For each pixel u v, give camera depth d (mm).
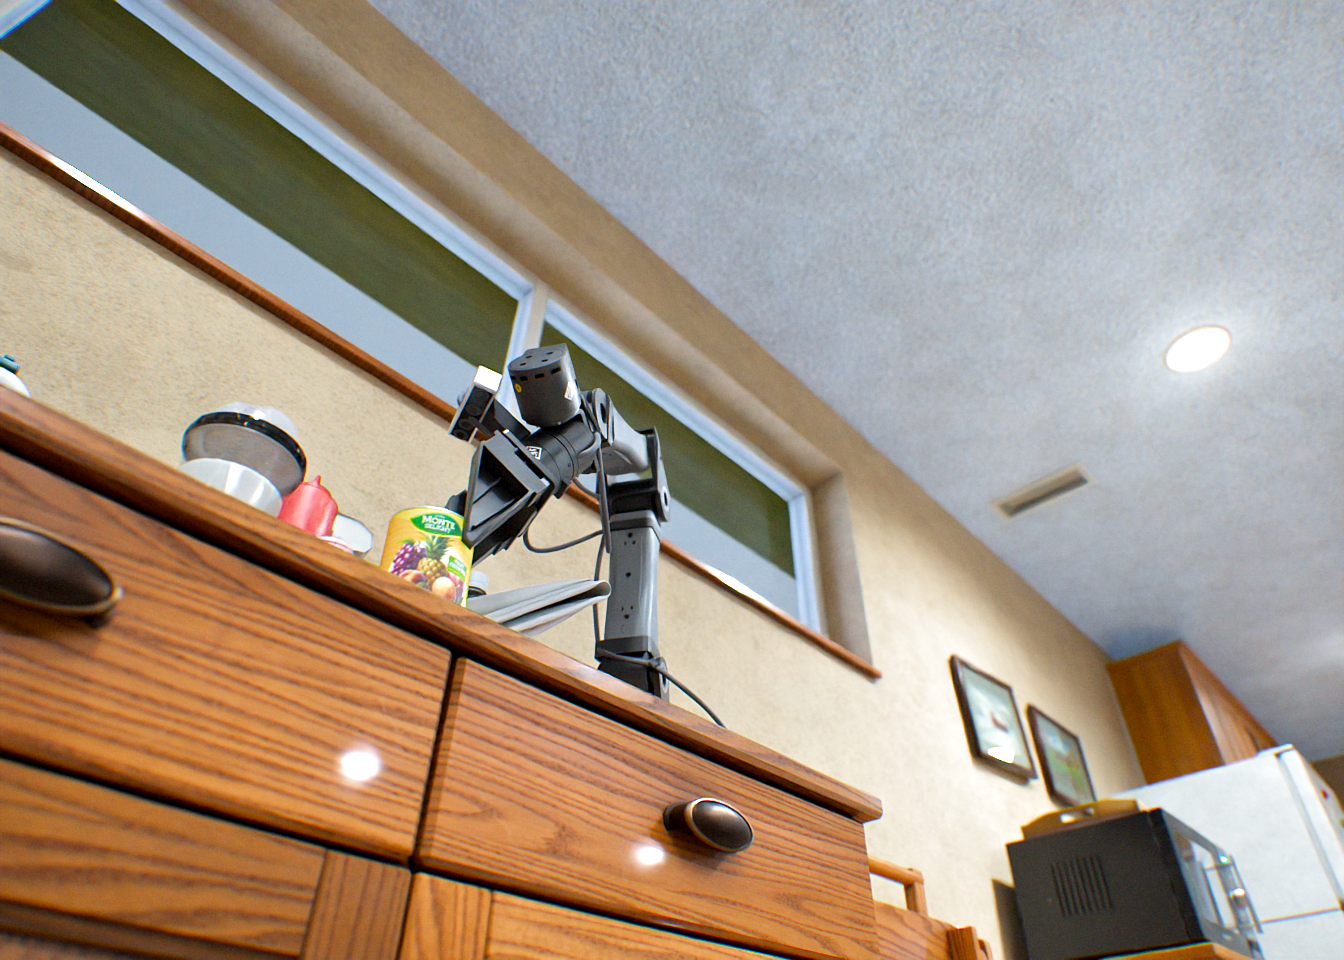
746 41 1779
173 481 500
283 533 540
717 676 1565
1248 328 2373
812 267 2225
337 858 486
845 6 1723
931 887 1787
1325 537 3160
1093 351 2445
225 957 422
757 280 2258
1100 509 3023
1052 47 1781
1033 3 1713
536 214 1830
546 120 1914
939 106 1886
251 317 1141
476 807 571
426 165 1726
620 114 1904
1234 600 3508
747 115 1905
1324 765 4905
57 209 991
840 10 1729
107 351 963
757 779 823
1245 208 2076
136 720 439
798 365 2492
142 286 1035
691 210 2095
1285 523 3090
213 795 451
